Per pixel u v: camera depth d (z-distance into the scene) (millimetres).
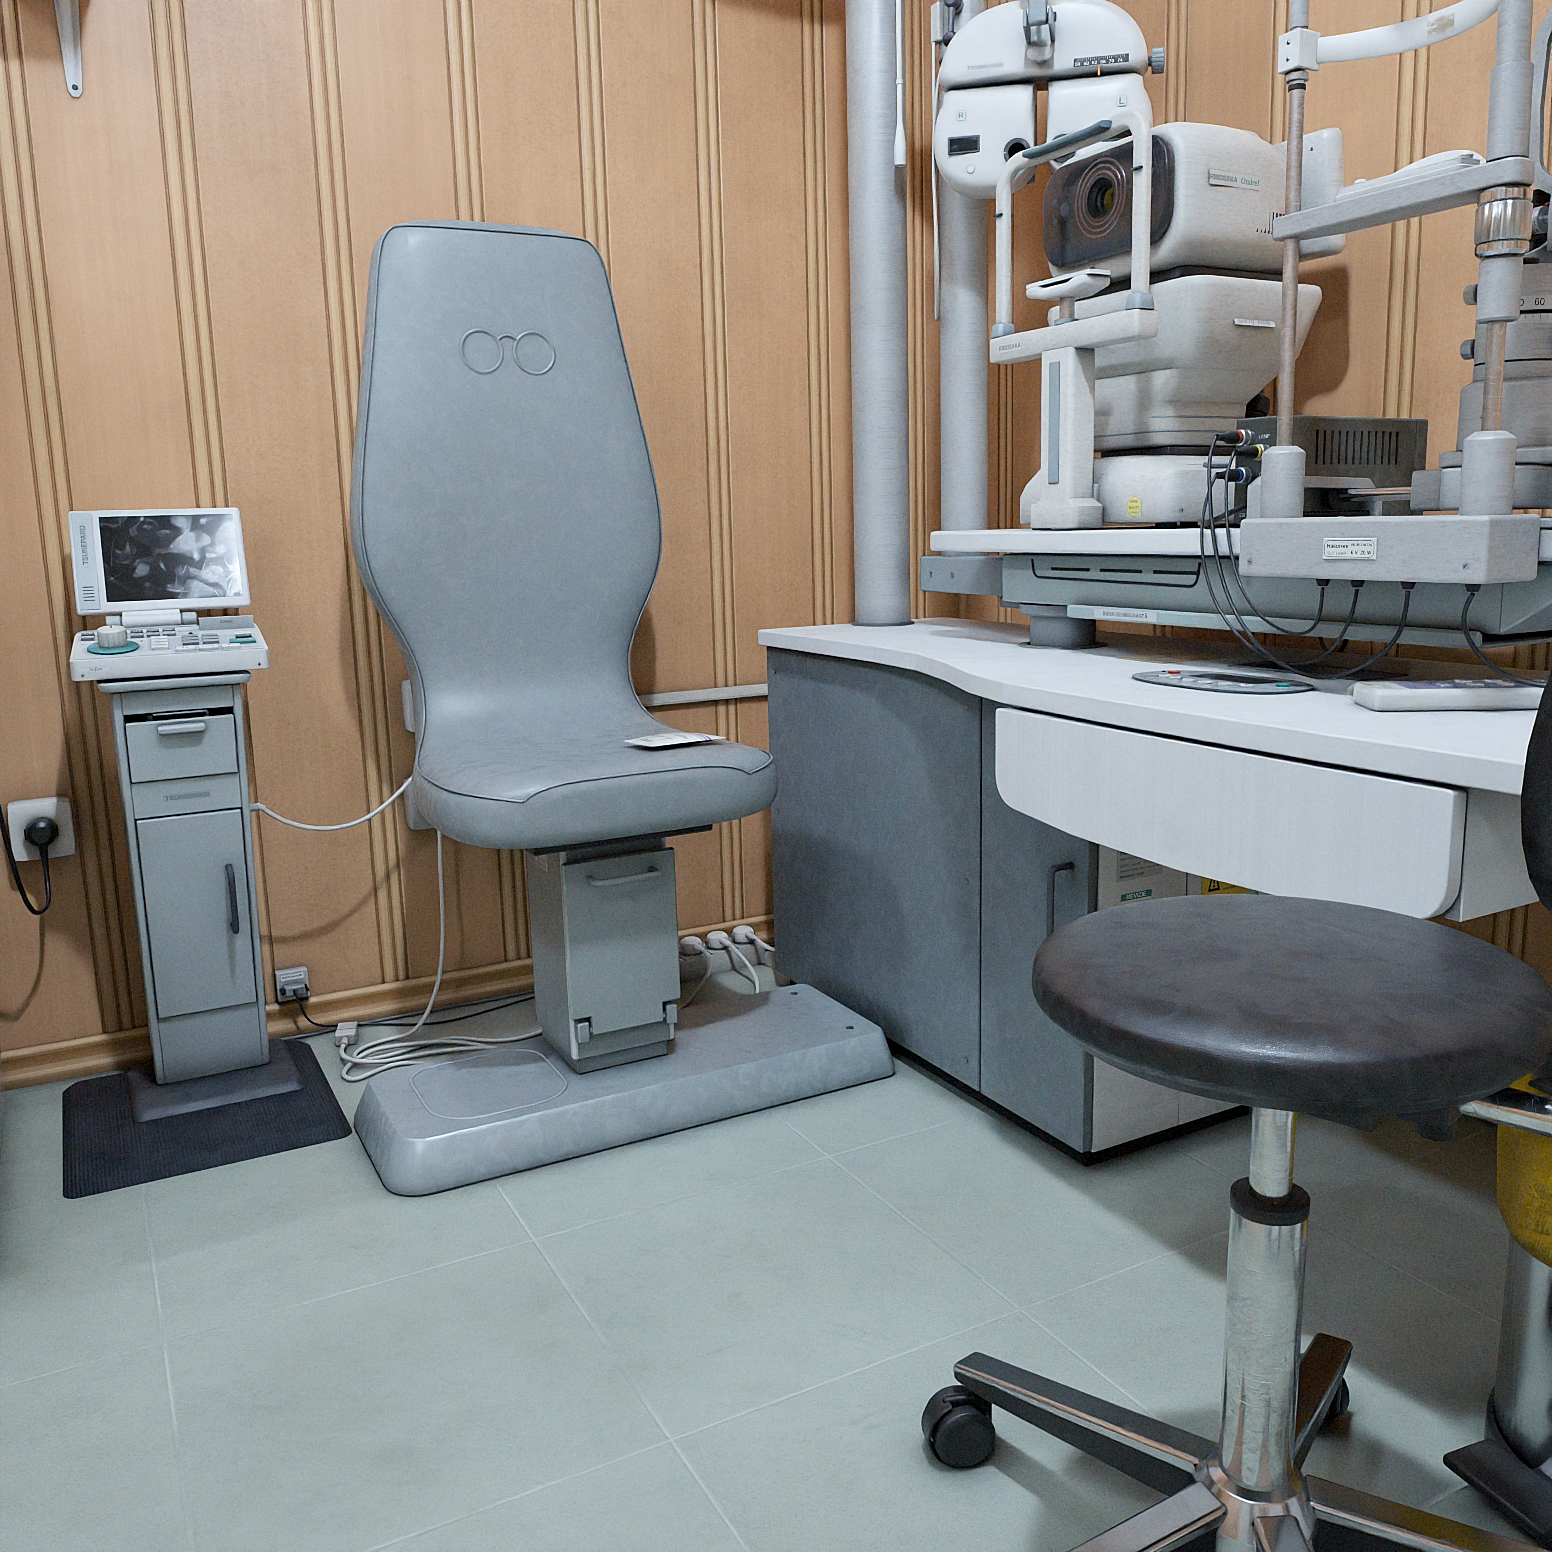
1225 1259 1466
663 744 1792
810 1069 1915
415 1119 1722
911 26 2471
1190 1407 1223
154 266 1938
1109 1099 1662
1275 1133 878
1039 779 1408
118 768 1836
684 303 2338
